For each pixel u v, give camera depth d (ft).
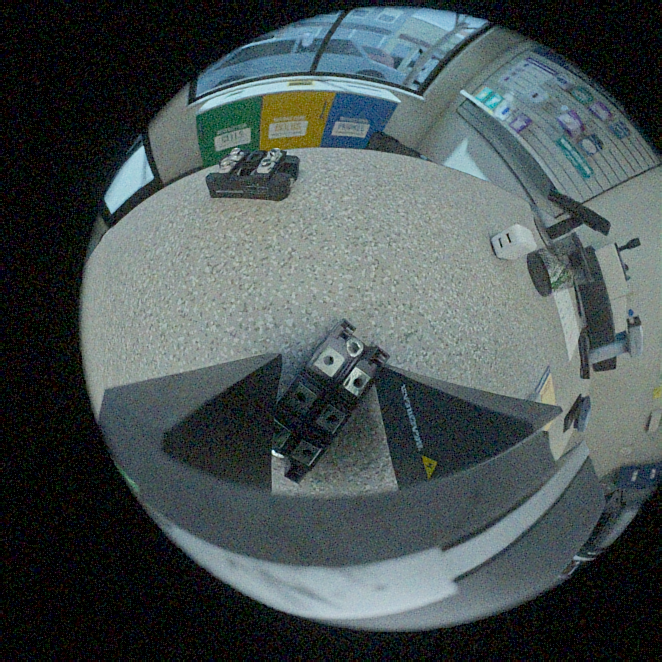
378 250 0.484
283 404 0.255
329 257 0.426
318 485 0.305
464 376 0.520
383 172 0.561
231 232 0.329
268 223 0.374
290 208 0.404
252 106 1.204
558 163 1.871
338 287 0.422
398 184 0.574
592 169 1.314
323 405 0.290
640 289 1.291
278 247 0.378
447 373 0.498
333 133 2.781
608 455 1.636
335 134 2.828
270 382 0.229
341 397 0.295
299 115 1.972
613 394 1.902
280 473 0.280
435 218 0.606
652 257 0.887
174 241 0.246
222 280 0.310
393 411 0.281
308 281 0.396
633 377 1.486
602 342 1.253
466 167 3.720
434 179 0.672
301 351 0.364
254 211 0.361
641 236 0.996
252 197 0.354
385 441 0.393
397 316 0.469
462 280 0.591
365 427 0.383
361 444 0.370
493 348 0.595
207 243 0.297
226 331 0.301
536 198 2.628
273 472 0.274
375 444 0.382
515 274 0.764
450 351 0.515
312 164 0.453
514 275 0.757
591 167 1.310
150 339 0.192
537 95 1.039
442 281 0.553
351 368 0.323
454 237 0.624
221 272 0.311
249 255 0.346
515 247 0.617
